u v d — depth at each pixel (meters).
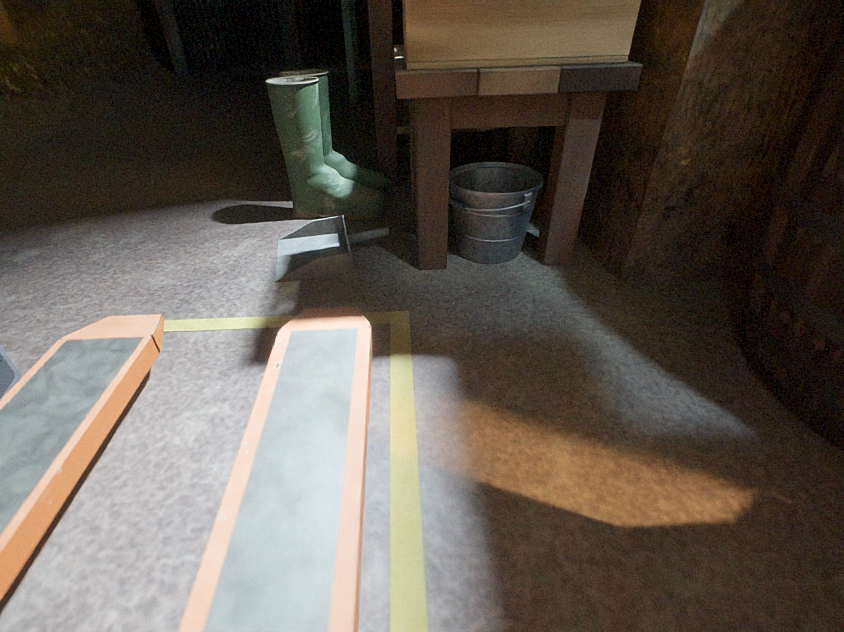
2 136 2.268
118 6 3.438
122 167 1.857
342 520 0.489
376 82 1.394
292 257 1.164
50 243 1.278
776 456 0.641
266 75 4.010
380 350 0.855
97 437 0.625
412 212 1.394
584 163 0.958
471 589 0.508
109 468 0.652
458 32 0.799
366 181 1.439
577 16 0.791
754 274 0.758
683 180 0.896
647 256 0.997
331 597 0.427
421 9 0.778
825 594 0.495
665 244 0.979
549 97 0.893
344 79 3.696
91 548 0.557
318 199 1.333
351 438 0.580
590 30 0.804
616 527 0.562
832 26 0.749
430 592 0.507
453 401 0.743
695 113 0.826
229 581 0.441
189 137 2.241
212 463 0.655
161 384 0.794
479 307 0.963
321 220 1.244
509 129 1.377
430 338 0.880
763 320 0.722
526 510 0.583
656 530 0.558
